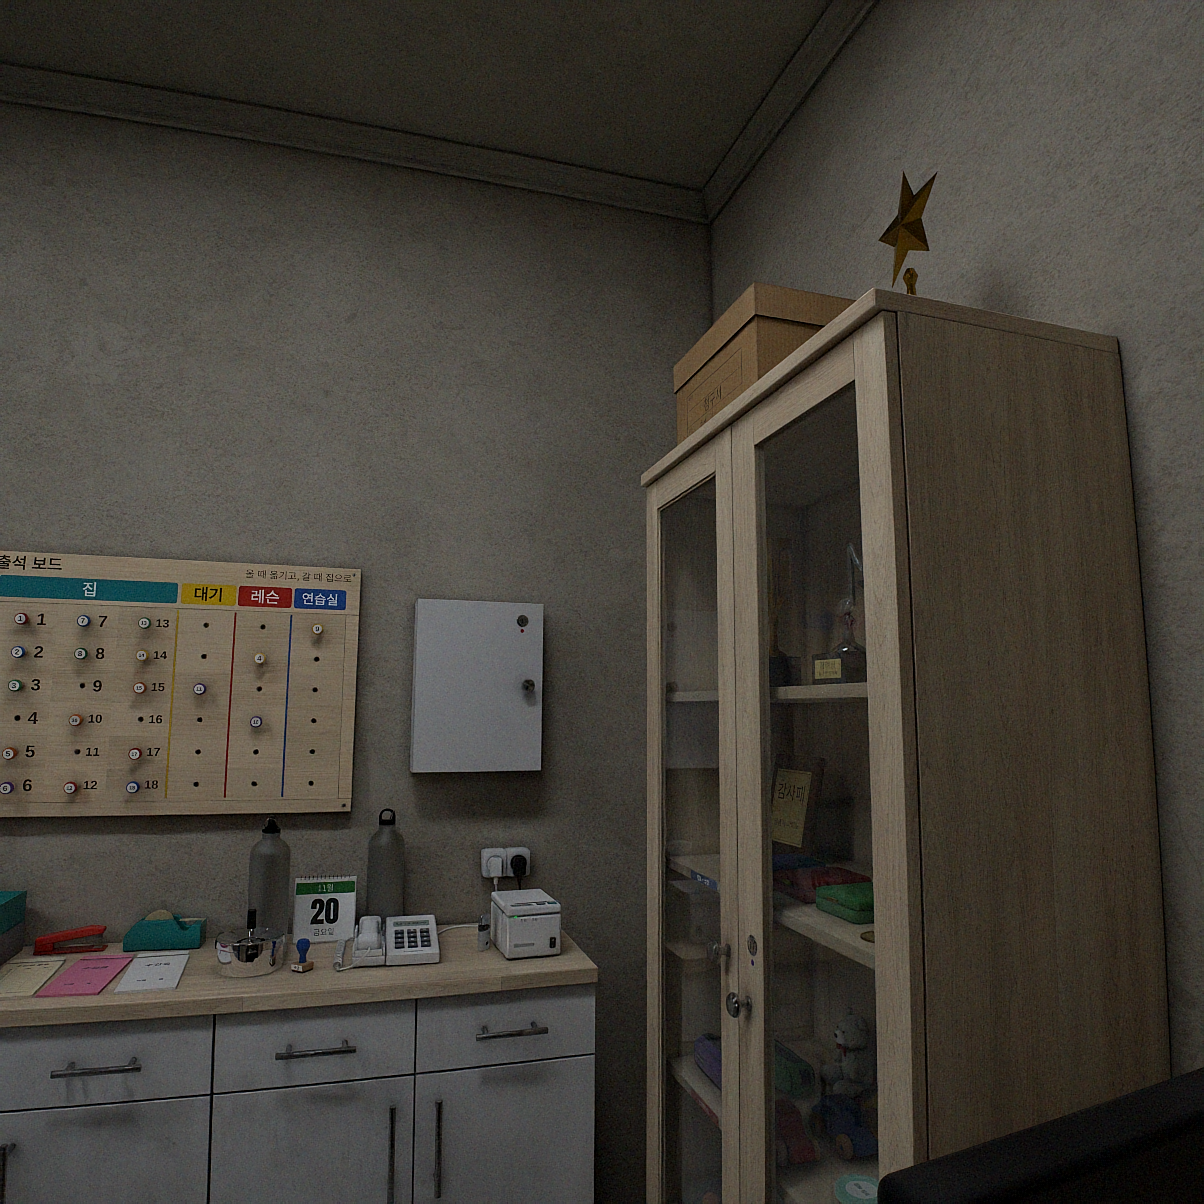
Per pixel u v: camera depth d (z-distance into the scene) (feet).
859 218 5.263
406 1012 4.824
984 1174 1.131
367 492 6.395
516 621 6.312
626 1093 6.397
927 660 2.863
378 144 6.690
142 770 5.592
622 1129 6.351
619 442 7.086
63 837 5.484
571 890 6.475
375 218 6.691
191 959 5.166
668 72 6.044
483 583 6.578
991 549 3.010
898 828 2.792
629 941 6.561
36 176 5.947
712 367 4.850
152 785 5.598
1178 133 3.107
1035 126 3.829
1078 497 3.174
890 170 4.951
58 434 5.787
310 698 5.982
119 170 6.133
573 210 7.241
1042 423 3.167
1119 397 3.315
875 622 2.976
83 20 5.482
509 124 6.615
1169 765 3.069
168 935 5.357
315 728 5.966
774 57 5.882
